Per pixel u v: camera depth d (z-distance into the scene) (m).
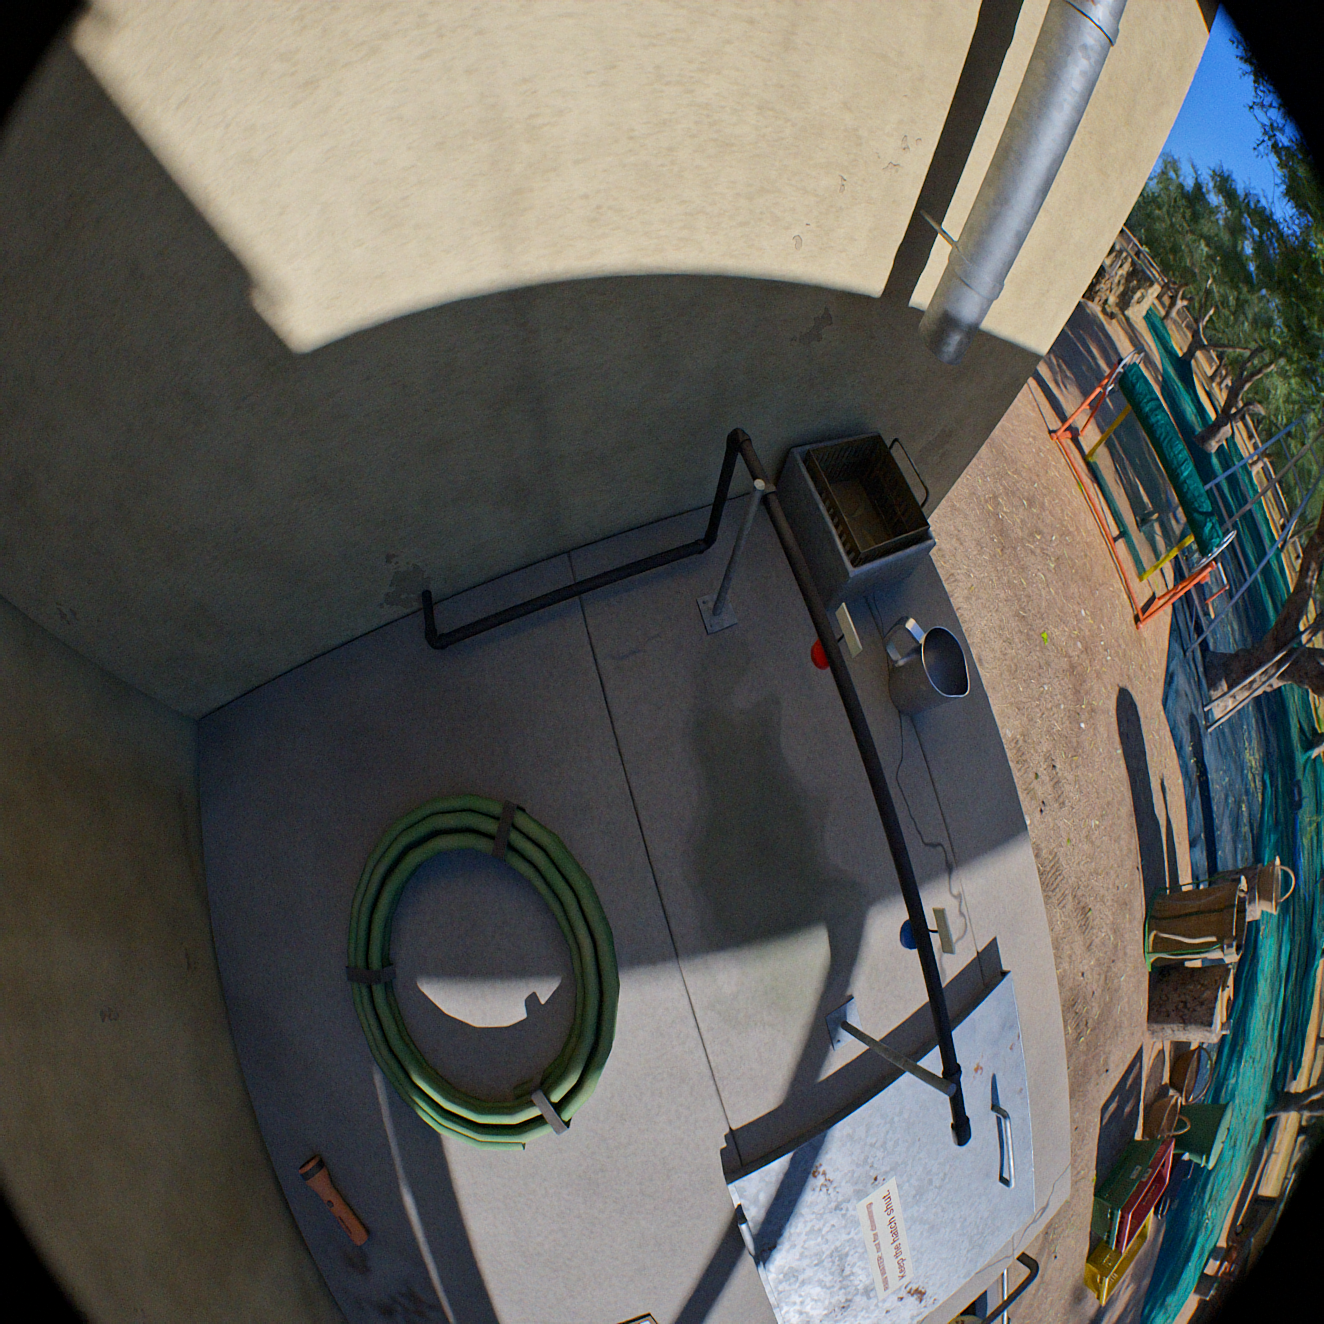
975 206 0.271
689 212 0.331
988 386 0.687
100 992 0.198
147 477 0.250
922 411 0.708
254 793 0.554
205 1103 0.305
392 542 0.531
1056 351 2.847
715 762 0.618
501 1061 0.483
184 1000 0.361
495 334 0.372
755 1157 0.453
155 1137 0.176
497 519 0.588
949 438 0.819
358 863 0.545
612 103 0.231
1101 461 2.399
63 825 0.216
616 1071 0.490
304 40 0.097
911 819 0.602
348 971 0.450
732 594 0.694
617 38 0.187
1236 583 2.456
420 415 0.406
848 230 0.375
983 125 0.246
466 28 0.148
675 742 0.624
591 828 0.585
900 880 0.355
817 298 0.452
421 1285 0.333
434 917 0.535
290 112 0.131
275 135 0.137
